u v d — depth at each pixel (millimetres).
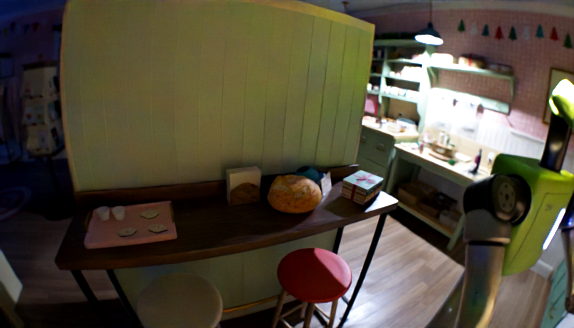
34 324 578
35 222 1401
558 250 1222
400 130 2830
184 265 954
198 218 741
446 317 582
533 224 351
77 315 842
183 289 739
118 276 802
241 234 697
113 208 632
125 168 720
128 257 503
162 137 760
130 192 727
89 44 533
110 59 589
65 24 459
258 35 804
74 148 601
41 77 1265
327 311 1351
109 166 687
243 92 852
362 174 1054
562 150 327
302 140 1041
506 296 1247
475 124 2196
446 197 2532
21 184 1831
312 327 1222
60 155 2840
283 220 796
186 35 689
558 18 1073
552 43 1221
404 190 2787
